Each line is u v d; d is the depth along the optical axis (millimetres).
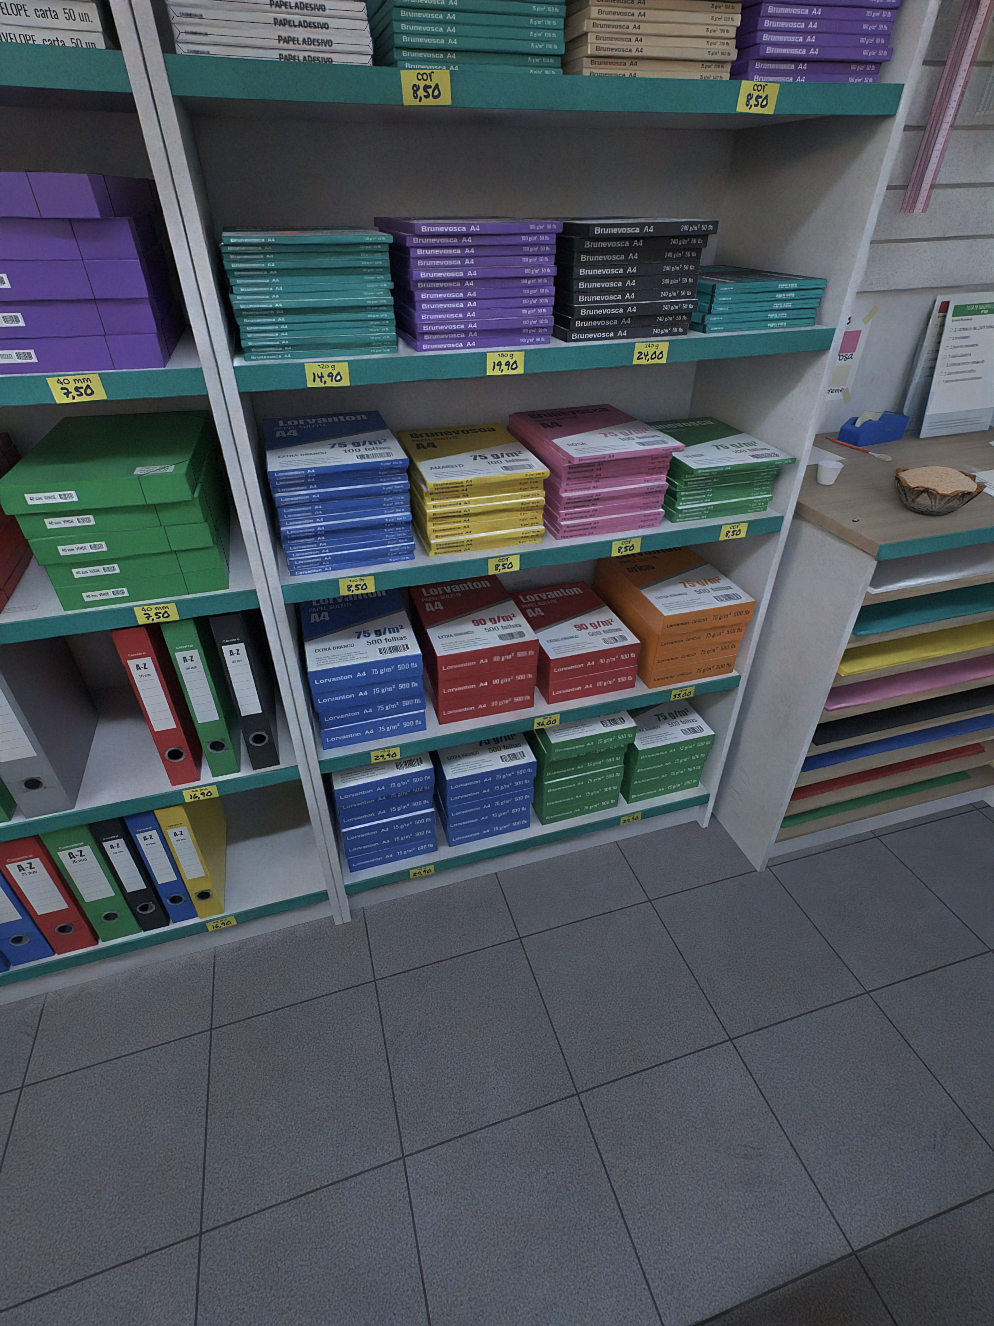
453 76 789
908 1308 1055
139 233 858
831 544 1280
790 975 1485
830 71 938
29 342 823
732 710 1588
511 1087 1300
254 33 744
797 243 1165
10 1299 1068
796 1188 1174
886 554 1172
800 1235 1123
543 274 956
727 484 1267
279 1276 1082
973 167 1429
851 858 1746
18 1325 1044
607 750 1568
